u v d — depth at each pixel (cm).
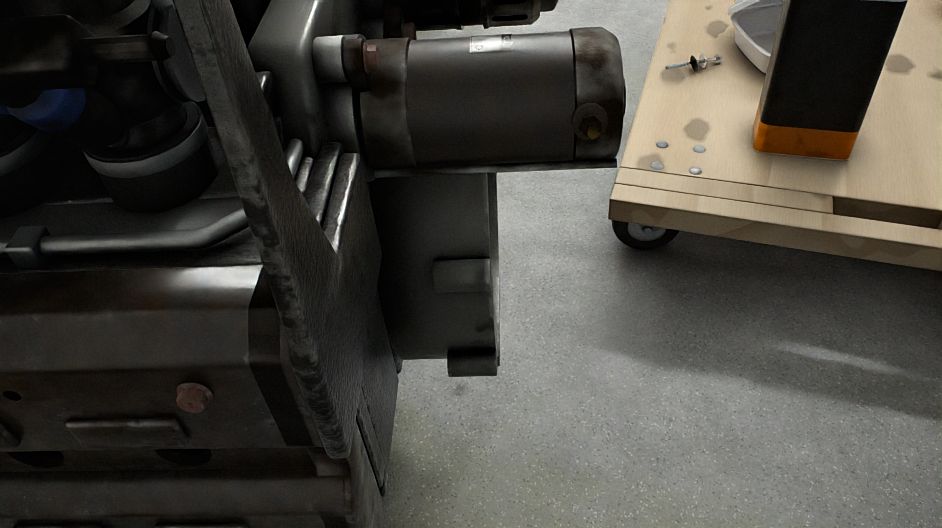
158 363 27.1
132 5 27.6
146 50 21.4
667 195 80.5
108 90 28.1
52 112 24.7
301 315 24.2
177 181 31.7
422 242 46.8
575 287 91.6
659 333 85.3
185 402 27.5
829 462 71.9
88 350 27.3
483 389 81.4
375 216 46.7
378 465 41.2
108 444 30.4
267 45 32.8
